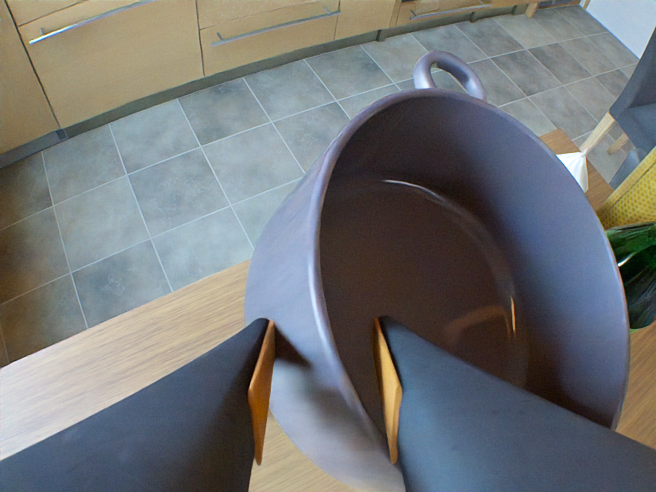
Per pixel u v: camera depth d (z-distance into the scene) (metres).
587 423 0.061
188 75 1.747
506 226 0.187
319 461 0.126
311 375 0.102
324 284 0.157
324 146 1.838
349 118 1.925
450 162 0.176
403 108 0.137
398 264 0.174
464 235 0.195
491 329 0.184
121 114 1.813
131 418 0.067
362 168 0.172
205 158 1.761
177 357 0.349
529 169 0.165
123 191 1.659
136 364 0.343
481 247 0.196
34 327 1.381
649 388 0.367
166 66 1.654
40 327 1.384
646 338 0.391
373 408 0.149
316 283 0.097
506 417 0.065
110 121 1.810
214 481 0.057
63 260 1.505
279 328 0.113
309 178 0.116
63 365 0.335
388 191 0.184
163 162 1.736
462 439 0.061
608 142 2.051
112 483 0.050
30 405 0.316
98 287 1.473
